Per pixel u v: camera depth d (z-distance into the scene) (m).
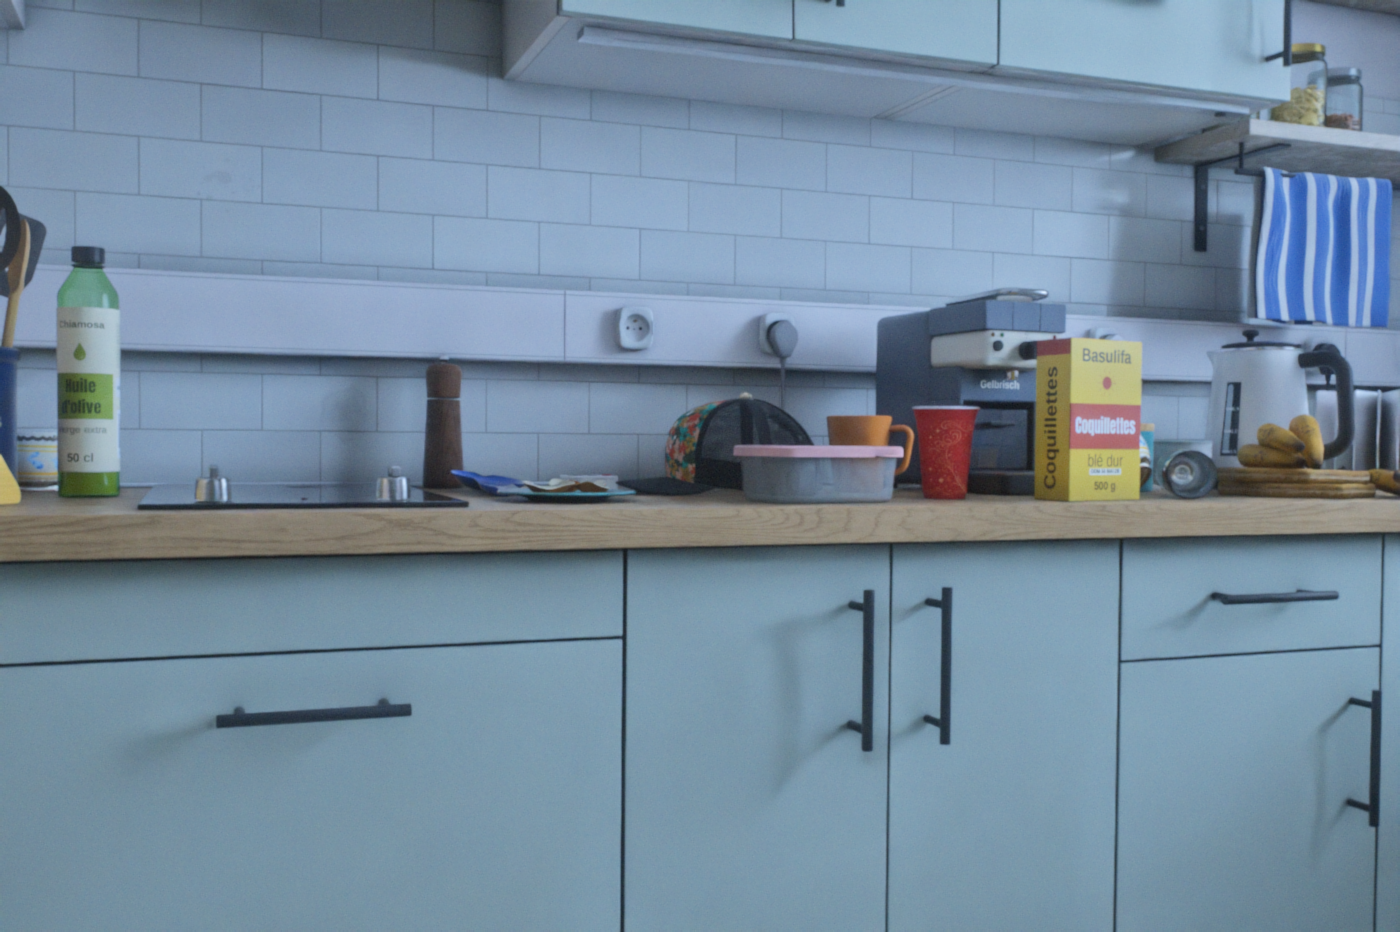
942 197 2.116
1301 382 1.976
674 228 1.960
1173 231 2.275
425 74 1.828
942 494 1.572
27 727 1.143
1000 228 2.155
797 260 2.031
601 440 1.930
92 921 1.165
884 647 1.432
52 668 1.149
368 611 1.241
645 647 1.337
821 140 2.039
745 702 1.377
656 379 1.957
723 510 1.330
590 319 1.868
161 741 1.181
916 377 1.843
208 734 1.195
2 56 1.647
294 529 1.187
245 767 1.206
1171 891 1.575
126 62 1.696
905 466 1.736
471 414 1.863
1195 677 1.579
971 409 1.562
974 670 1.472
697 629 1.356
